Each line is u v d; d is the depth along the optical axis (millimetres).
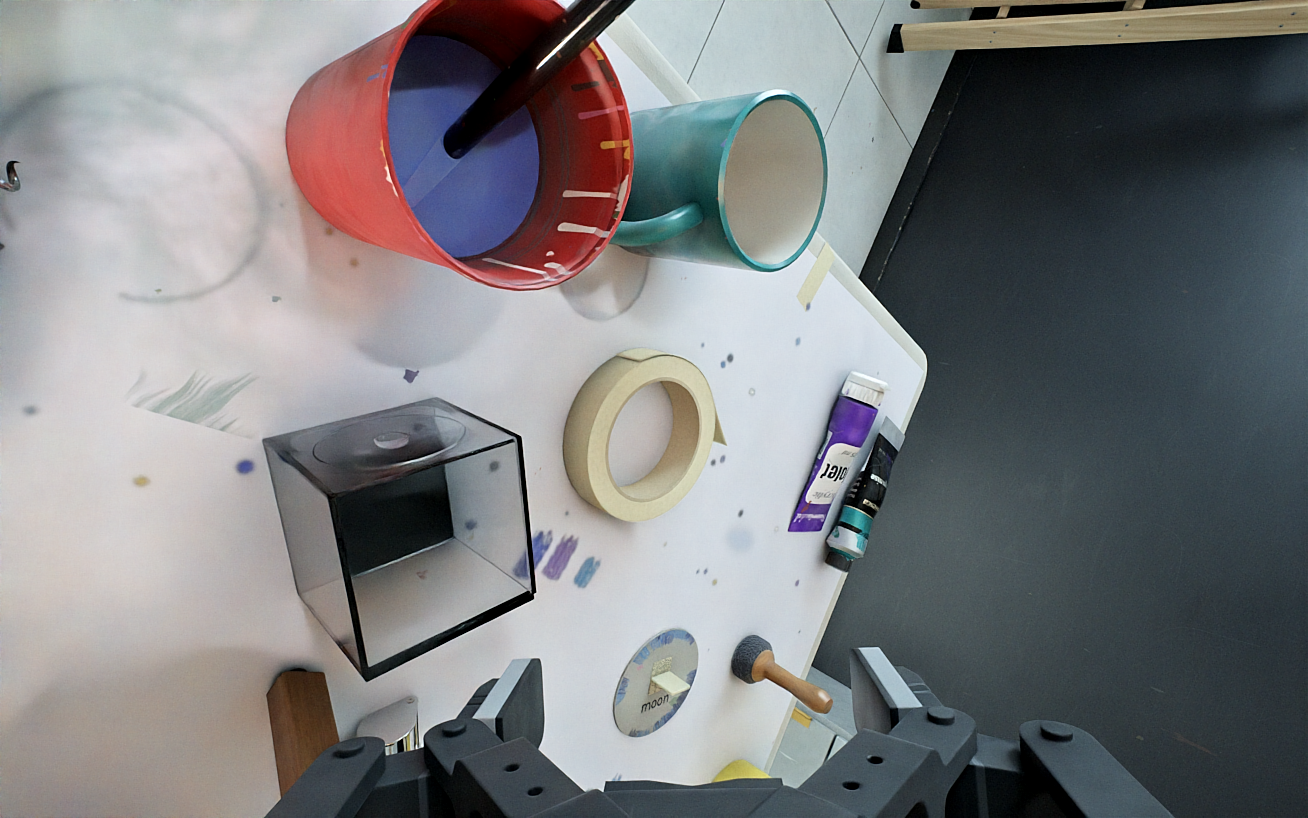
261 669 311
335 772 129
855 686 176
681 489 440
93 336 245
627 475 438
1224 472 1297
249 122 261
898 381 655
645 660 491
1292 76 1460
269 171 268
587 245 248
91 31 228
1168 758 1214
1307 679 1149
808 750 1186
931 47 1701
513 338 358
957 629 1478
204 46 247
